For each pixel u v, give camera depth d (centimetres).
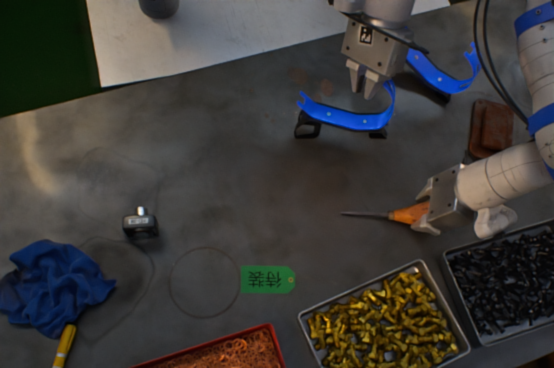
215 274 84.6
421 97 100.8
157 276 83.6
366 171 93.9
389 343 80.7
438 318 83.1
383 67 73.9
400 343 80.6
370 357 79.4
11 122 91.2
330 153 94.6
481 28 108.4
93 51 196.2
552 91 65.1
